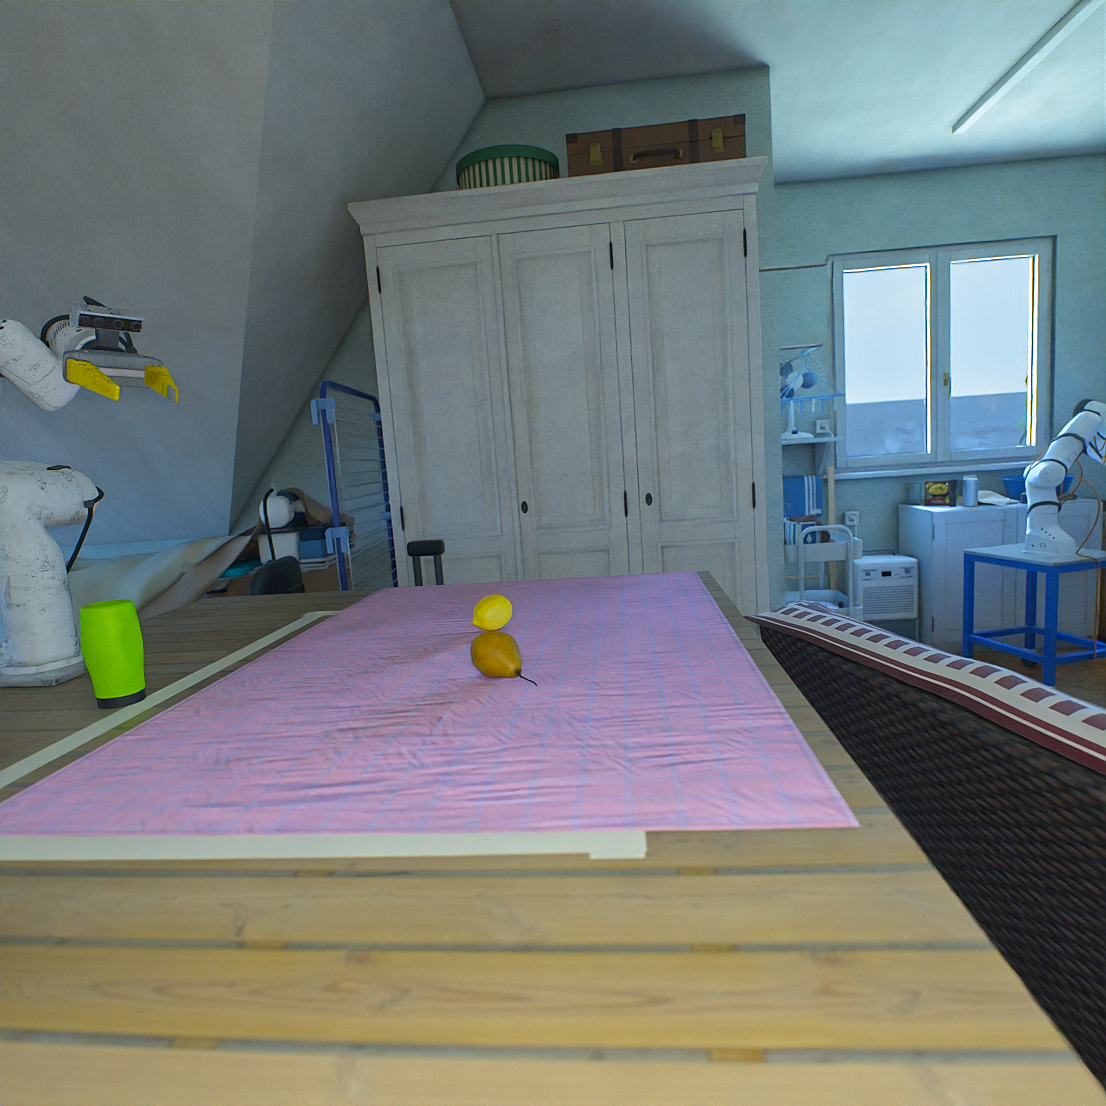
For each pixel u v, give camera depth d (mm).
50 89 1668
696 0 2163
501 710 806
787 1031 336
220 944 430
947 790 933
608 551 2323
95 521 2981
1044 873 786
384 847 530
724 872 469
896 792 1065
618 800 576
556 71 2516
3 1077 338
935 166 3654
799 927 409
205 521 2968
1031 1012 335
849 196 3746
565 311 2223
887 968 372
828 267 3842
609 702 807
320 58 1763
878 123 3107
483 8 2132
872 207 3743
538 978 384
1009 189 3665
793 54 2505
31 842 572
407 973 395
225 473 2731
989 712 853
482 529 2359
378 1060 337
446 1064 332
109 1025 369
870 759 1120
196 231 1952
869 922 409
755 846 497
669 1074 318
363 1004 374
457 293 2247
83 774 704
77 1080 334
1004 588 3532
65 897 491
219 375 2352
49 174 1829
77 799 647
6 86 1663
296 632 1296
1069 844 738
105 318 990
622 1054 330
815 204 3768
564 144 2681
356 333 2863
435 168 2664
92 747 781
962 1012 339
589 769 637
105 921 460
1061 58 2631
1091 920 731
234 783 660
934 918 407
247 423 2589
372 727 781
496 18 2186
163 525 2994
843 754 632
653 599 1356
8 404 2466
